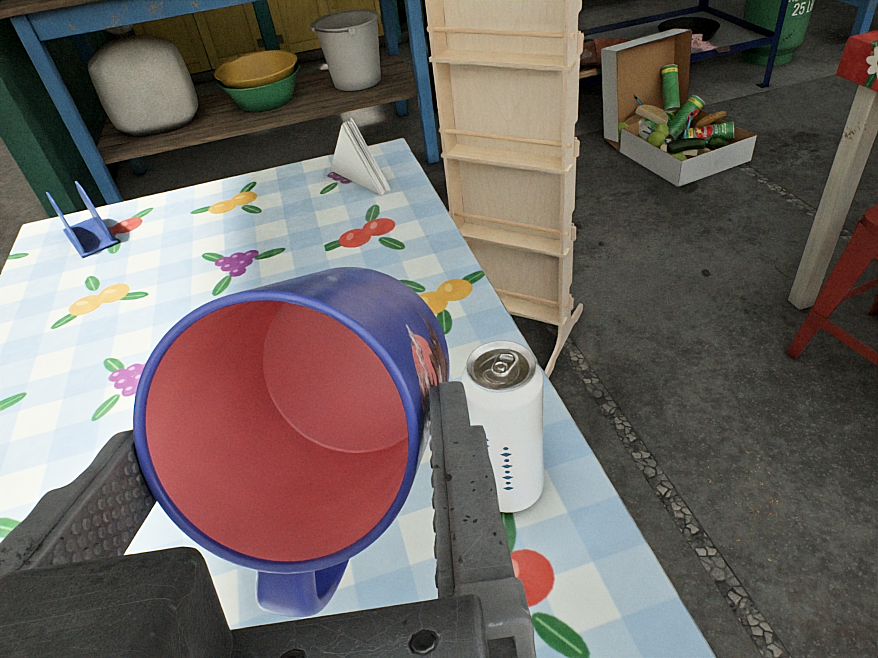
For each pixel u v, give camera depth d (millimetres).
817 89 2873
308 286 199
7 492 655
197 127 2521
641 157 2499
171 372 204
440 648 95
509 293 1715
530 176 1509
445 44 1385
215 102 2713
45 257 1011
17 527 160
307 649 98
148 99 2394
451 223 960
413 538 567
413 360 204
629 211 2271
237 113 2589
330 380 287
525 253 1667
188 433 220
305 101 2611
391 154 1162
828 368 1619
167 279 926
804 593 1204
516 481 537
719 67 3185
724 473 1419
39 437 710
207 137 2431
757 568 1250
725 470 1425
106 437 700
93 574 89
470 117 1482
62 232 1068
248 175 1158
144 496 198
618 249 2104
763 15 2993
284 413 292
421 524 577
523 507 566
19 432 720
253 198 1088
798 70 3055
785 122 2663
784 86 2934
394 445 287
